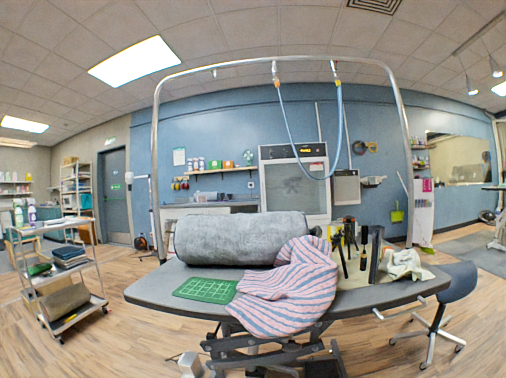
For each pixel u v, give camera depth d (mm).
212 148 2876
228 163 2720
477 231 1829
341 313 344
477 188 2207
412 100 2420
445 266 615
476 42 693
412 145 2385
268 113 2757
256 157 2794
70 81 1546
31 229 634
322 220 2099
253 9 1239
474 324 471
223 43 1722
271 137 2760
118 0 782
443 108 2309
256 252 600
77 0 544
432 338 540
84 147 3288
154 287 485
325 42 1690
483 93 1539
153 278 545
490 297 556
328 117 2644
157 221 706
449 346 468
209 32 1512
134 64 1742
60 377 315
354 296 390
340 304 370
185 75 686
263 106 2764
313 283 394
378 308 332
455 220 2329
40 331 554
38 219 2973
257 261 615
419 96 2391
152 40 1432
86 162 3277
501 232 1051
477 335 373
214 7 1176
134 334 977
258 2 1156
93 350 677
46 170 3402
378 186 2567
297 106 2699
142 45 1461
